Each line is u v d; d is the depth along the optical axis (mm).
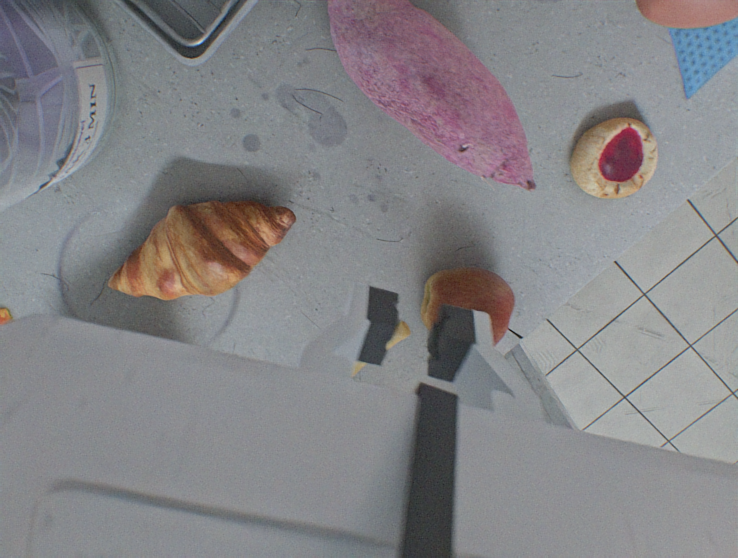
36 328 130
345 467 124
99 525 106
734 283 1465
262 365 139
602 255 452
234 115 396
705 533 134
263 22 376
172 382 129
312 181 416
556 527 126
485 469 132
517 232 440
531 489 131
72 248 423
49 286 432
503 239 442
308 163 411
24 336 127
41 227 416
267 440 124
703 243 1419
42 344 127
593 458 142
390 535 116
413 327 464
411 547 103
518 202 432
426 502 113
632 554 126
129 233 421
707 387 1578
